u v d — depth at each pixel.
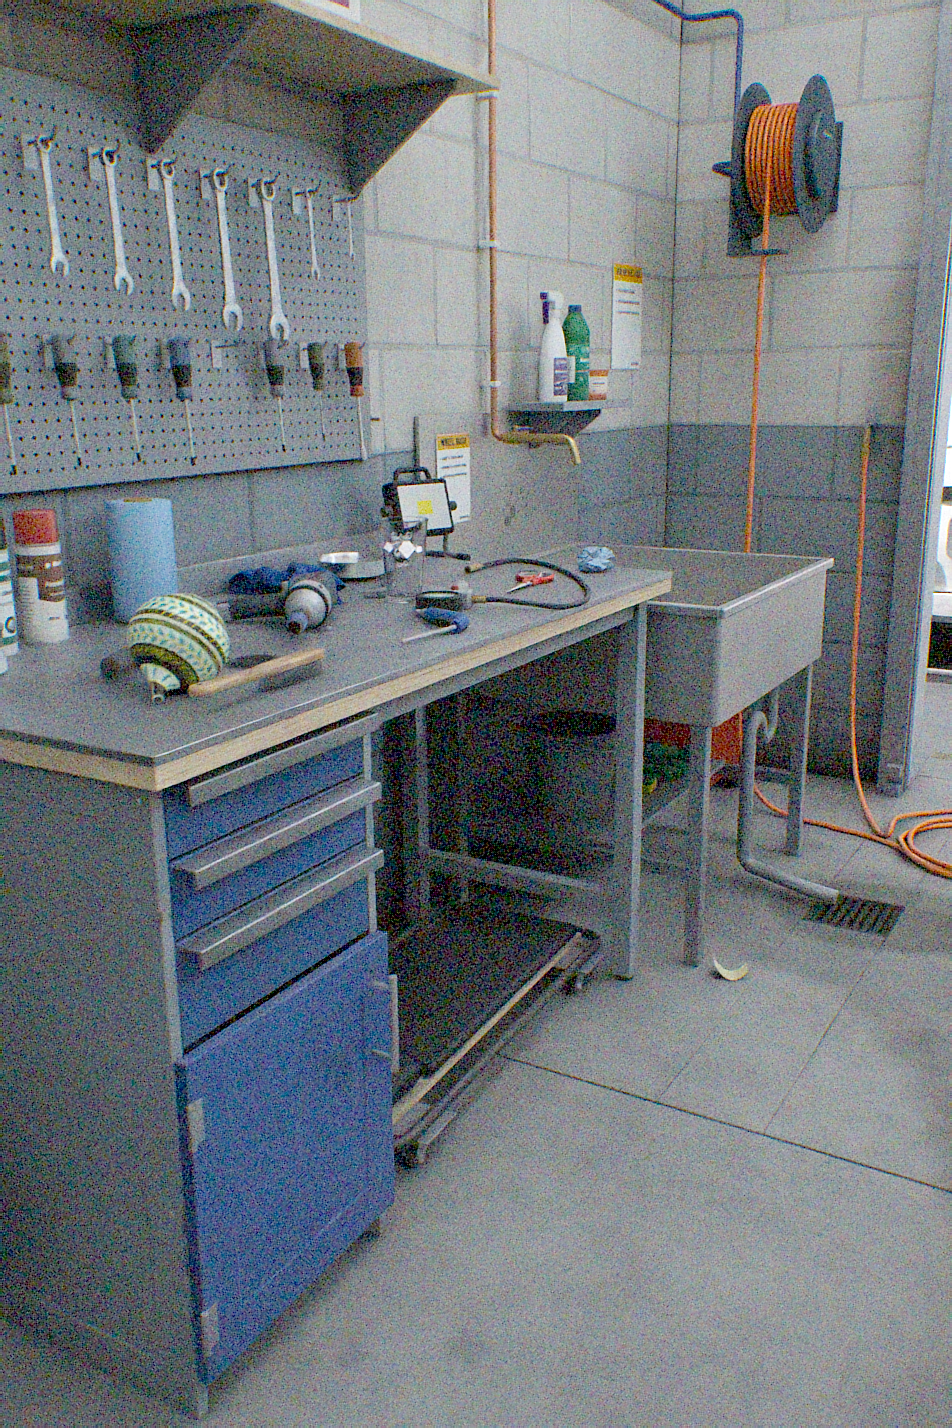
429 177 2.787
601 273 3.574
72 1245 1.669
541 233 3.248
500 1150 2.158
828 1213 1.993
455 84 2.362
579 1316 1.780
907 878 3.296
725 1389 1.654
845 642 4.007
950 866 3.304
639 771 2.634
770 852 3.480
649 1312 1.787
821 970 2.794
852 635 3.988
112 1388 1.666
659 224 3.876
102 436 2.047
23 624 1.903
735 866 3.384
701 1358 1.705
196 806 1.459
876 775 4.055
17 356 1.888
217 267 2.226
